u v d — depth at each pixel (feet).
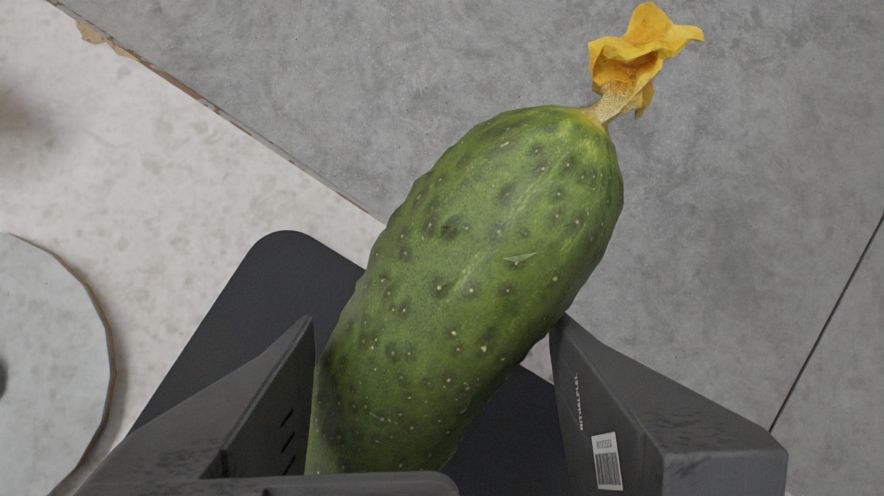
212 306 0.784
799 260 3.531
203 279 0.798
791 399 3.438
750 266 3.493
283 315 0.793
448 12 3.443
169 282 0.792
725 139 3.557
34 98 0.797
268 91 3.280
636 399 0.422
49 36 0.807
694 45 3.596
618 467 0.422
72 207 0.788
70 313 0.749
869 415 3.482
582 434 0.505
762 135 3.586
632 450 0.398
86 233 0.787
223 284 0.800
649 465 0.381
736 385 3.410
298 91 3.298
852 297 3.545
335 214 0.826
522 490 0.805
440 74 3.400
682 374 3.381
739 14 3.651
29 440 0.730
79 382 0.743
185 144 0.813
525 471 0.808
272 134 3.258
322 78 3.321
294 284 0.799
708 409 0.407
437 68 3.401
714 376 3.400
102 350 0.749
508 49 3.461
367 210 0.833
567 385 0.542
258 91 3.274
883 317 3.555
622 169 3.465
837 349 3.501
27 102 0.795
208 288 0.797
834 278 3.545
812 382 3.463
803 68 3.663
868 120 3.677
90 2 3.221
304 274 0.801
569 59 3.497
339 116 3.310
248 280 0.792
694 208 3.490
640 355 3.364
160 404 0.765
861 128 3.666
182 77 3.235
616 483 0.427
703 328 3.422
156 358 0.781
